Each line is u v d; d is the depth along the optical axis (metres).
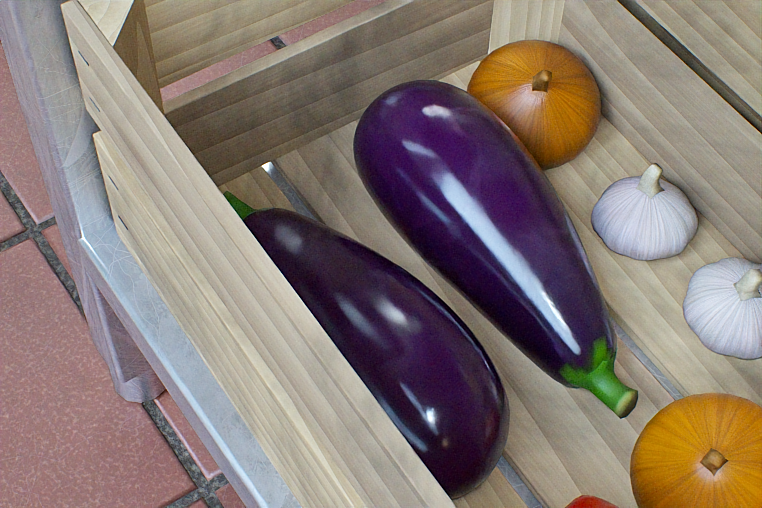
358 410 0.462
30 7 0.581
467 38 0.761
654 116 0.715
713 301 0.653
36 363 0.900
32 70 0.608
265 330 0.525
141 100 0.546
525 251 0.634
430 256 0.662
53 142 0.650
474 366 0.588
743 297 0.647
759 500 0.574
